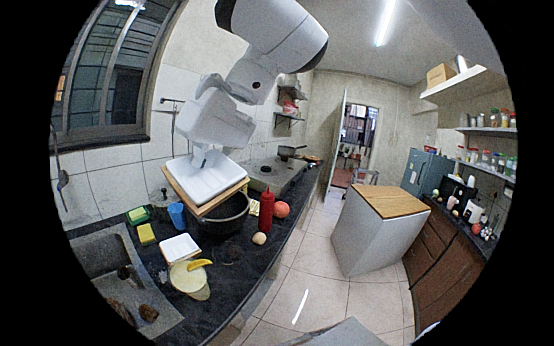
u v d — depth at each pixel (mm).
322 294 643
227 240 395
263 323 356
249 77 192
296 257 1093
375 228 727
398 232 695
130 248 149
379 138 2569
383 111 2474
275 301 576
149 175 411
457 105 685
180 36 376
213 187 188
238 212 533
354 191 1179
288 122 1974
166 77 403
